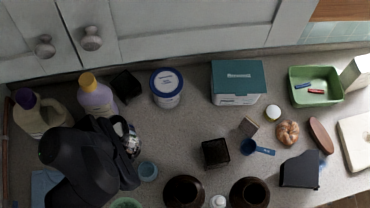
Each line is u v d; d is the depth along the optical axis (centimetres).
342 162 109.2
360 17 71.1
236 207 94.3
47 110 98.9
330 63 125.9
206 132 112.6
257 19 52.2
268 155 109.8
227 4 47.6
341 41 124.1
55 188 60.7
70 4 40.5
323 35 118.1
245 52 120.8
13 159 105.6
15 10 38.7
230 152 110.0
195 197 91.2
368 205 189.0
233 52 119.9
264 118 115.3
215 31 52.5
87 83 89.0
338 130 112.8
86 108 100.9
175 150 109.7
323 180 106.5
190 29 51.7
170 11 47.3
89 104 97.5
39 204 98.2
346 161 109.4
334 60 126.7
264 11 50.4
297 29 55.1
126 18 47.0
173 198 93.0
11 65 50.3
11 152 106.6
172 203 93.1
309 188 102.3
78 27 45.4
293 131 110.7
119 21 47.3
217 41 55.4
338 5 71.7
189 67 122.4
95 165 58.4
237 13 50.1
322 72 120.7
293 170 100.2
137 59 56.6
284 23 52.9
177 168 107.2
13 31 43.6
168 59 117.8
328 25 111.8
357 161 106.4
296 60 125.6
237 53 120.6
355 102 119.2
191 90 118.7
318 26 111.7
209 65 123.1
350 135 110.4
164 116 114.4
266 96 118.7
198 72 121.7
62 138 57.7
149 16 47.5
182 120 114.0
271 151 106.2
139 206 92.5
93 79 89.5
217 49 57.8
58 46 48.6
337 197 104.0
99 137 69.5
